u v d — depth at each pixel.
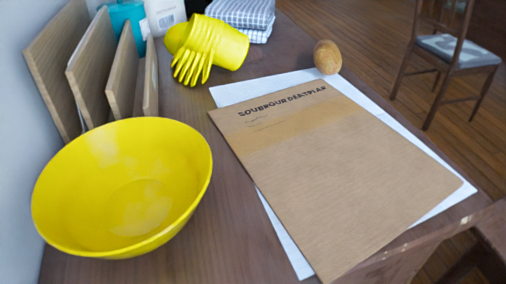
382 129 0.395
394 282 0.398
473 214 0.286
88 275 0.230
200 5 0.798
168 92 0.473
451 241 1.143
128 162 0.317
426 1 4.401
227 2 0.669
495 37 1.981
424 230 0.273
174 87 0.486
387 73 2.357
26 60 0.262
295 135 0.382
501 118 1.866
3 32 0.243
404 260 0.347
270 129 0.392
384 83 2.220
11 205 0.217
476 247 0.524
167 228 0.208
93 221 0.261
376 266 0.260
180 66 0.493
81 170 0.285
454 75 1.508
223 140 0.379
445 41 1.721
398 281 0.403
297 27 0.735
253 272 0.241
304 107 0.435
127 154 0.319
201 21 0.462
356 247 0.255
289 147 0.363
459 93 2.123
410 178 0.323
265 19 0.605
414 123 1.811
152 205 0.285
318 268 0.240
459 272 0.570
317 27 3.225
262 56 0.589
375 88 2.157
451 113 1.906
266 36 0.627
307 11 3.715
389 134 0.386
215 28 0.468
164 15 0.656
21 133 0.256
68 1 0.433
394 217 0.281
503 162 1.519
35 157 0.274
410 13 3.797
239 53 0.492
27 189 0.248
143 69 0.518
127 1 0.542
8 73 0.246
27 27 0.293
